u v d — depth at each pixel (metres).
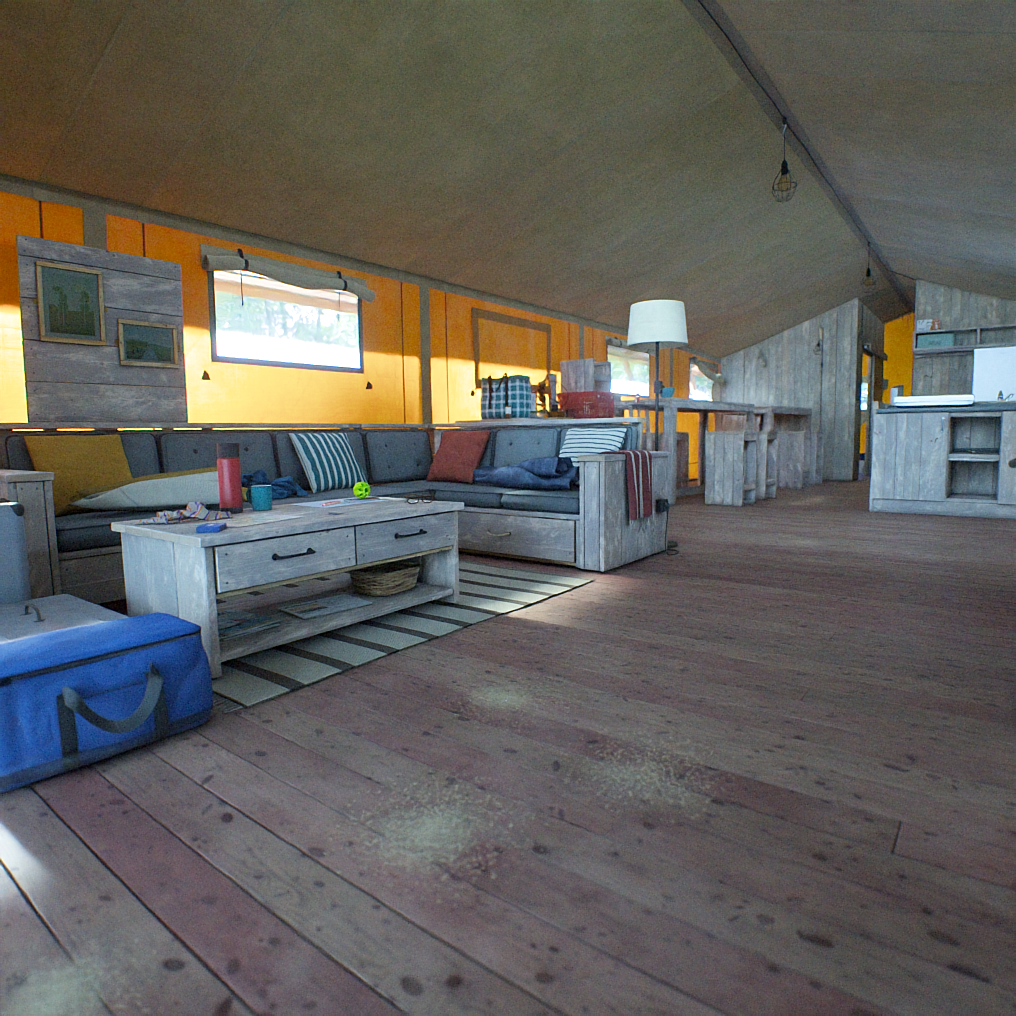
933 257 6.937
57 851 1.100
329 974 0.846
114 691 1.427
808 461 8.508
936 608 2.583
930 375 8.173
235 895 1.000
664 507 3.809
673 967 0.851
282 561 2.049
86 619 1.838
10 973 0.830
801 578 3.178
